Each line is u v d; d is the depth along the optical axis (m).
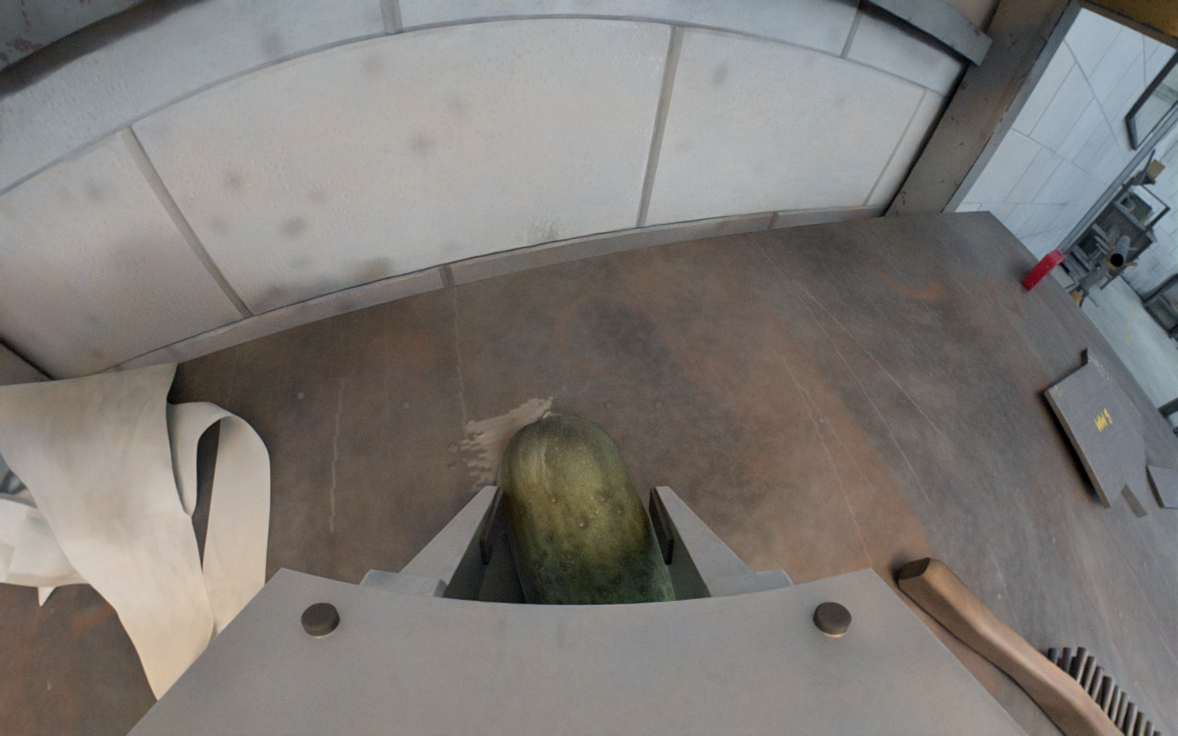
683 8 0.222
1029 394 0.226
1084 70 0.353
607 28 0.223
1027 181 0.668
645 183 0.356
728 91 0.292
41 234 0.128
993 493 0.173
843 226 0.330
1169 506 0.144
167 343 0.261
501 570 0.148
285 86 0.174
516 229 0.343
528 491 0.126
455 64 0.212
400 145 0.242
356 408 0.185
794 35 0.257
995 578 0.140
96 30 0.083
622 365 0.214
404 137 0.238
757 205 0.427
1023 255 0.390
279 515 0.147
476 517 0.110
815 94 0.315
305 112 0.193
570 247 0.385
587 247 0.393
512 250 0.364
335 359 0.201
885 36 0.268
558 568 0.111
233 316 0.281
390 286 0.338
